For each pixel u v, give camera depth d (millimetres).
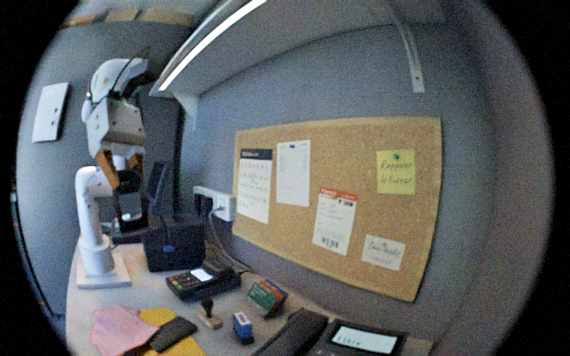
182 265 567
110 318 216
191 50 511
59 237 548
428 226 307
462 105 253
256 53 576
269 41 500
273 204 583
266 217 603
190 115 1068
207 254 718
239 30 435
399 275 340
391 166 360
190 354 243
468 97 238
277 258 597
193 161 1012
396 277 344
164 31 881
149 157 998
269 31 445
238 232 707
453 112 270
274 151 578
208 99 908
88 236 353
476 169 245
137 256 579
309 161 496
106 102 200
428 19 241
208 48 520
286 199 548
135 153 276
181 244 565
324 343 259
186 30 983
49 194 501
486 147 224
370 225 392
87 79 603
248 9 331
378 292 369
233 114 748
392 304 353
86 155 710
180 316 341
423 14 233
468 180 259
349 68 422
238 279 526
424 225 313
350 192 424
